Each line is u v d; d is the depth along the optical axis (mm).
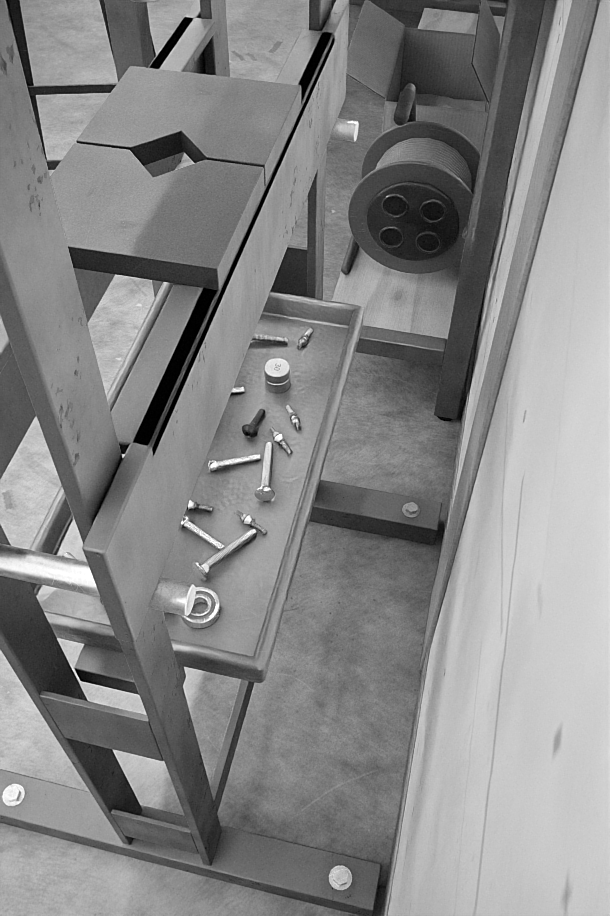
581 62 571
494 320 1163
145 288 1896
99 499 488
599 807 210
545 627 336
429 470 1586
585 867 212
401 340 1539
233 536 896
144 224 611
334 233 2017
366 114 2343
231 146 673
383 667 1346
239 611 842
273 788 1230
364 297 1643
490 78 1765
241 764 1252
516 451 568
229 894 1143
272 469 951
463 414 1589
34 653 714
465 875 427
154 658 664
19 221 344
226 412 1002
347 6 874
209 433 642
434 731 850
